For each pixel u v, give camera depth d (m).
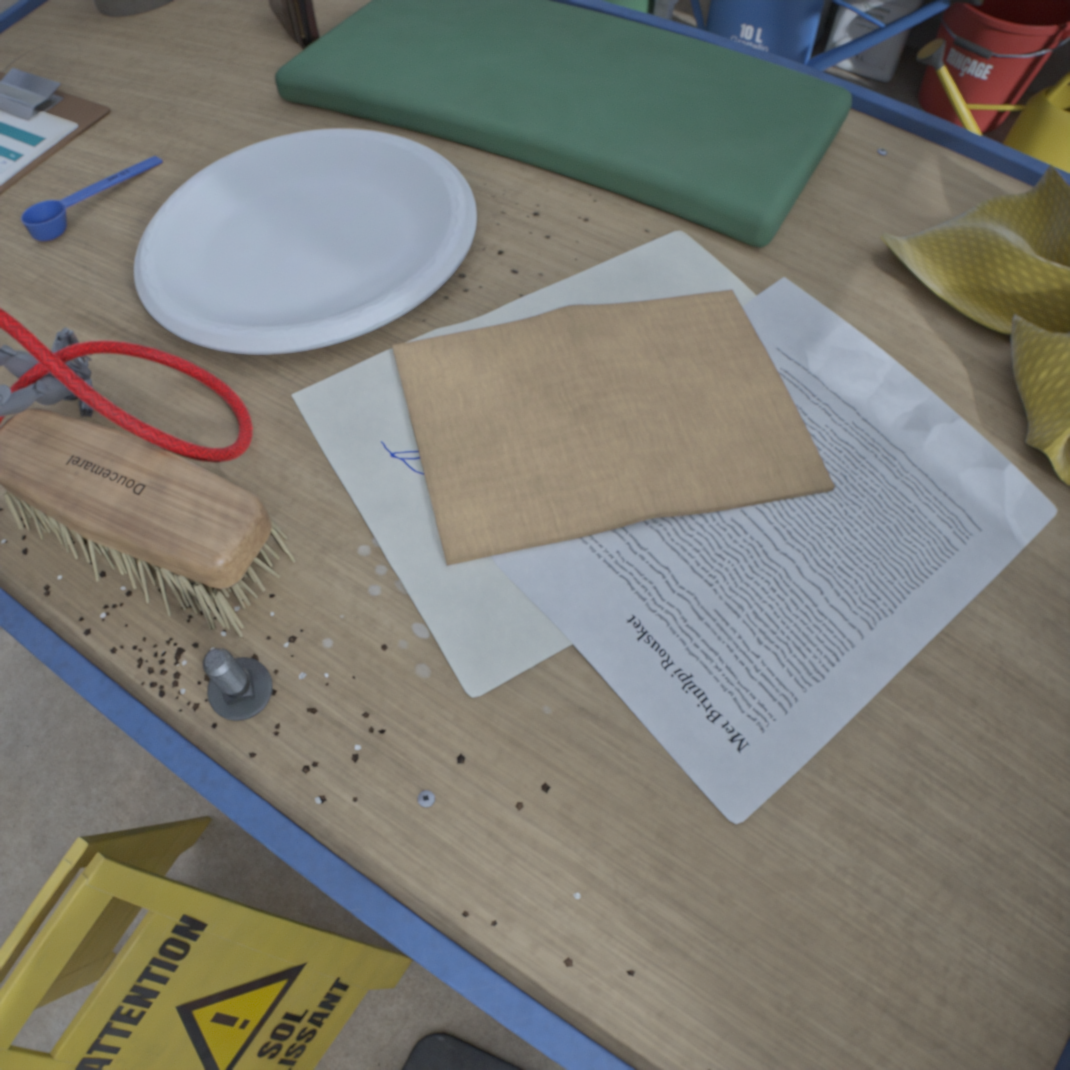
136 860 0.824
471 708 0.377
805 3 1.420
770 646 0.369
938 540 0.376
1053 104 1.318
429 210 0.483
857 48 1.469
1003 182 0.464
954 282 0.425
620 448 0.404
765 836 0.341
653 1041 0.318
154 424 0.458
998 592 0.364
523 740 0.369
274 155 0.514
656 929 0.334
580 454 0.409
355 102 0.526
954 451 0.393
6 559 0.439
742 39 1.545
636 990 0.326
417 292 0.444
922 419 0.402
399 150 0.495
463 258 0.457
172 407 0.461
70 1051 0.626
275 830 0.356
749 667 0.367
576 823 0.354
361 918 0.339
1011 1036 0.294
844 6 1.417
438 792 0.366
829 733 0.351
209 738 0.387
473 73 0.507
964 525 0.377
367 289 0.472
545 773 0.363
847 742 0.350
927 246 0.439
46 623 0.421
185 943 0.691
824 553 0.381
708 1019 0.318
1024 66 1.383
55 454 0.390
